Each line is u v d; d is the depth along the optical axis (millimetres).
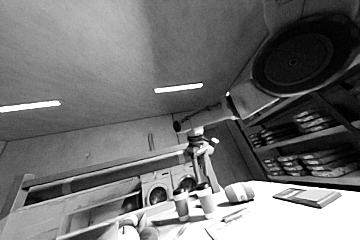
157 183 2007
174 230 358
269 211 310
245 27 1666
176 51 1733
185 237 307
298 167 1310
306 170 1297
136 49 1560
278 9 125
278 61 131
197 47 1760
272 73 138
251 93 175
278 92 142
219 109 222
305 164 1335
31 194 666
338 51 102
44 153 2644
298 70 123
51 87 1749
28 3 988
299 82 124
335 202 279
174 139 3119
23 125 2354
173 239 313
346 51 100
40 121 2374
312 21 107
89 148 2793
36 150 2661
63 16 1110
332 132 980
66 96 1970
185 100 3064
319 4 107
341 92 1227
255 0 1393
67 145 2781
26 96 1780
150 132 3149
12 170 2420
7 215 537
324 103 994
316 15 110
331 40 103
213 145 337
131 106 2699
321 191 320
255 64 149
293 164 1348
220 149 3304
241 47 1967
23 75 1497
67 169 2522
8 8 985
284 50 125
